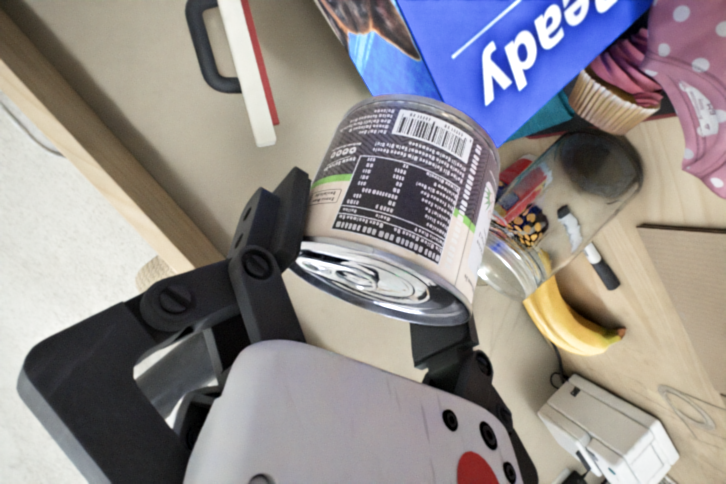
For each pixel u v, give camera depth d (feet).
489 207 0.451
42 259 1.949
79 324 0.240
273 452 0.229
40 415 0.226
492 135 0.647
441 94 0.576
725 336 1.374
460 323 0.473
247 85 1.696
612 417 2.407
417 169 0.393
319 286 0.556
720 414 1.751
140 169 1.855
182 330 0.290
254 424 0.232
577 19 0.649
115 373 0.239
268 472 0.221
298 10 2.175
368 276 0.443
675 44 0.671
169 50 2.009
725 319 1.322
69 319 2.016
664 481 2.784
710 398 1.732
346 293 0.577
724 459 1.978
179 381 1.751
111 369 0.238
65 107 1.476
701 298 1.347
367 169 0.398
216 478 0.211
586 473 3.206
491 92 0.617
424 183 0.389
